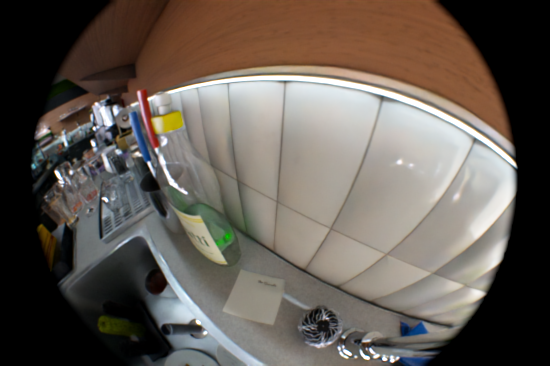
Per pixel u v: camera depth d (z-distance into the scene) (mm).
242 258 255
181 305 301
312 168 122
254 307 178
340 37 53
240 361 188
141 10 74
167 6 93
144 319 207
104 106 576
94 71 173
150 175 250
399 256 102
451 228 59
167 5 92
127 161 558
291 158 130
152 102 324
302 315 161
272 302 187
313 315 149
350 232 128
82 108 1487
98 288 141
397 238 98
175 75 163
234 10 69
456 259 60
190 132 232
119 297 196
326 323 138
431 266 78
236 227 311
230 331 141
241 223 288
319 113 95
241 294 194
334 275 183
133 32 122
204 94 159
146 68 236
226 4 68
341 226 134
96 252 173
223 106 153
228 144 183
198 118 199
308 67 67
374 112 76
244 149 163
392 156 77
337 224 140
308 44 65
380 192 93
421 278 93
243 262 248
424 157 62
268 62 85
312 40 62
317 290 204
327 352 111
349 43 52
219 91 142
